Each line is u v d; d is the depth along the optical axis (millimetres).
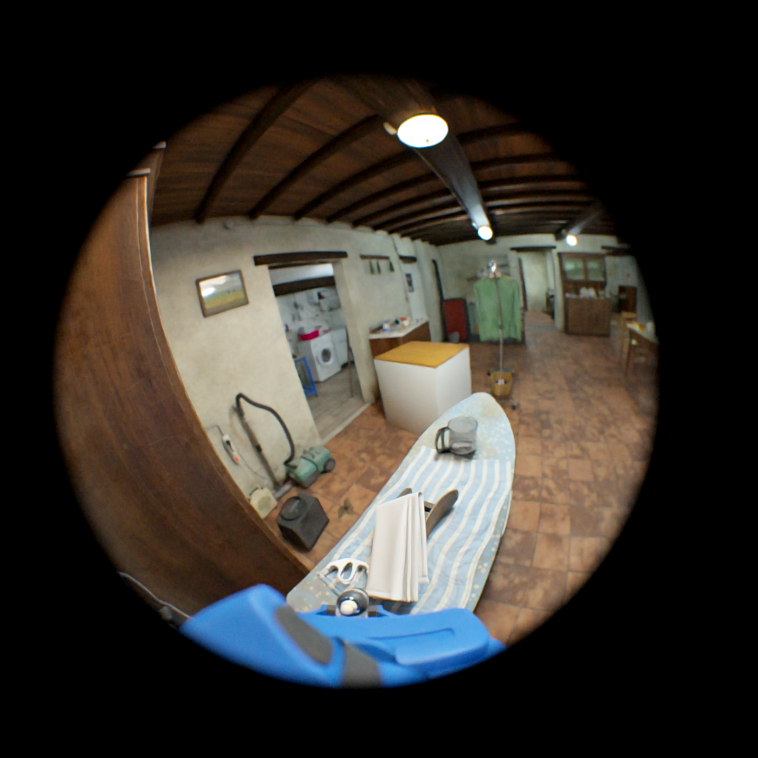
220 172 729
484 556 337
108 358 260
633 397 1203
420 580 285
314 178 1214
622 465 781
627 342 1535
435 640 70
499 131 563
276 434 1894
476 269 4721
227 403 1533
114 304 257
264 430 1798
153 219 798
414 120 467
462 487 549
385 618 108
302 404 2120
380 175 1334
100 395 246
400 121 504
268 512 1576
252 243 1559
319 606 314
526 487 1185
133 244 260
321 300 4620
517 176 1128
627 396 1280
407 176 1380
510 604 537
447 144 663
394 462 1919
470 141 721
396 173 1317
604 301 2539
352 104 501
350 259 2553
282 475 1941
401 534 367
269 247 1693
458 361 1915
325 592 349
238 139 552
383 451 2103
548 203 1519
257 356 1727
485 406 880
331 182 1336
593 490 820
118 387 283
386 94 337
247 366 1660
